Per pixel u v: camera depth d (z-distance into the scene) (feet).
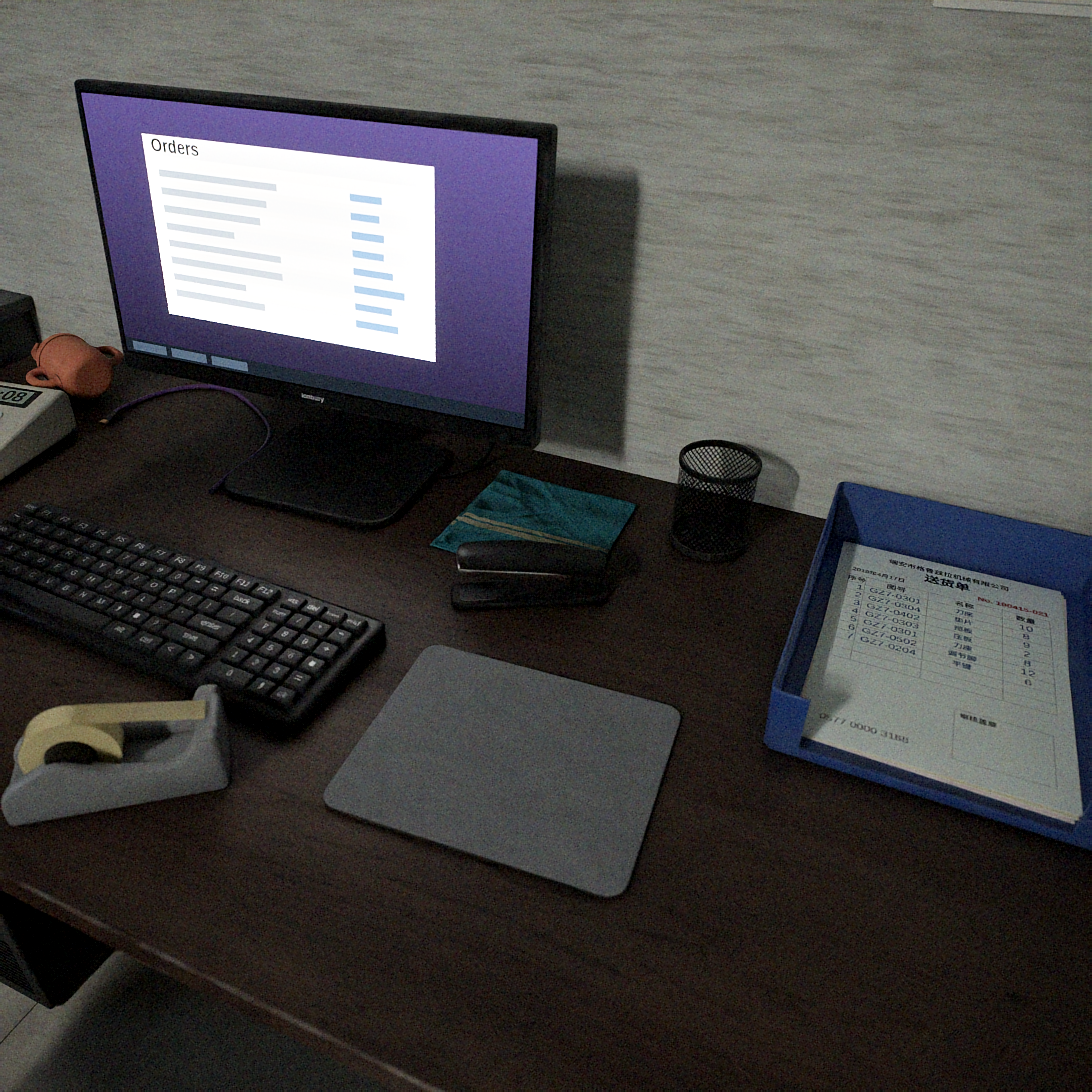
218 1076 3.936
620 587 2.913
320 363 3.065
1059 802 2.210
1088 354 2.683
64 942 4.076
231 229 2.943
